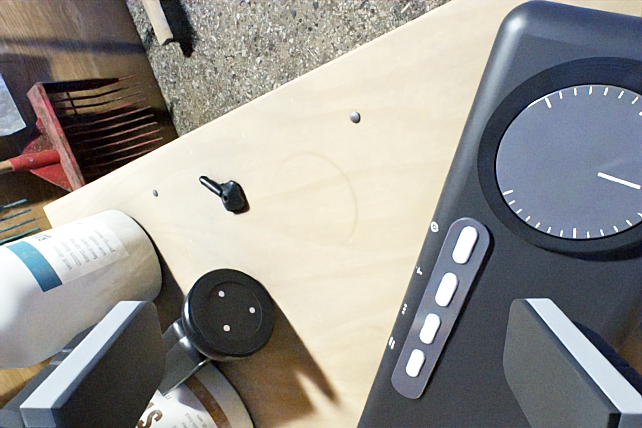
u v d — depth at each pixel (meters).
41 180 1.336
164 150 0.424
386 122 0.280
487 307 0.170
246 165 0.366
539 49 0.131
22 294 0.388
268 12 1.307
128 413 0.089
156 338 0.104
